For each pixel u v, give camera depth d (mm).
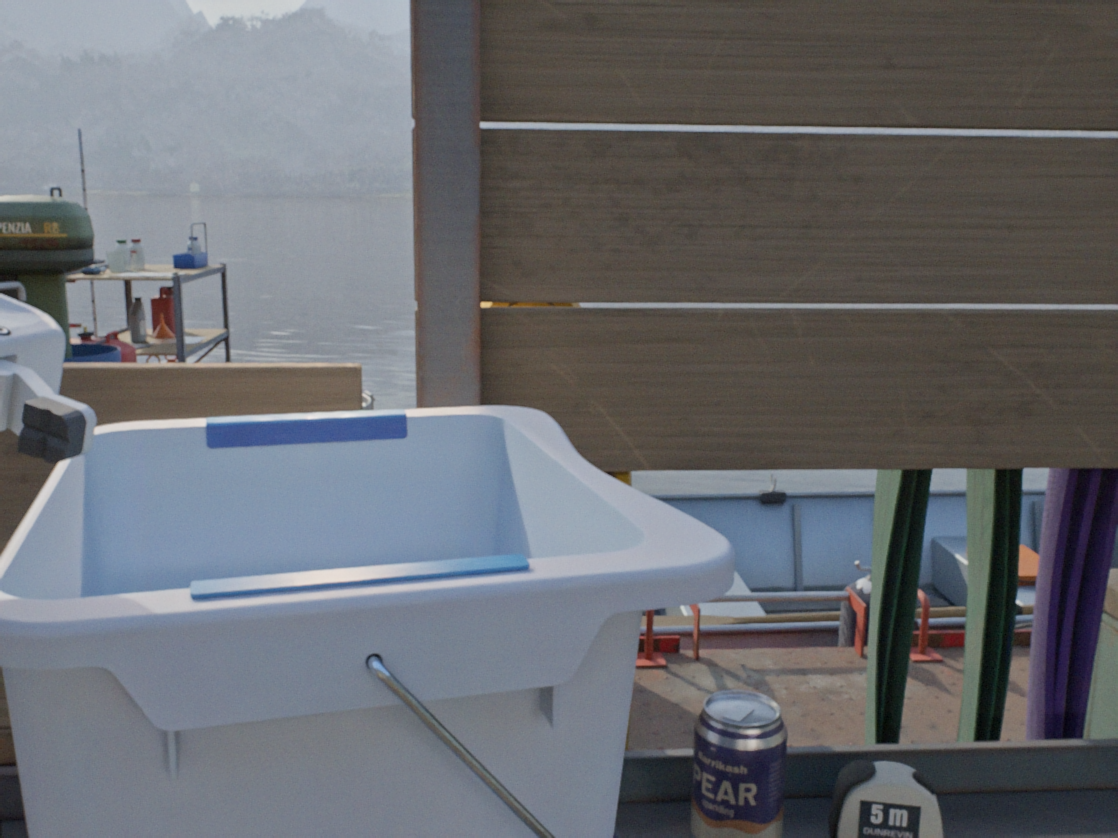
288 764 399
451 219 834
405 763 413
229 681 361
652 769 862
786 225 903
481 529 688
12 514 857
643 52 867
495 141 873
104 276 5191
